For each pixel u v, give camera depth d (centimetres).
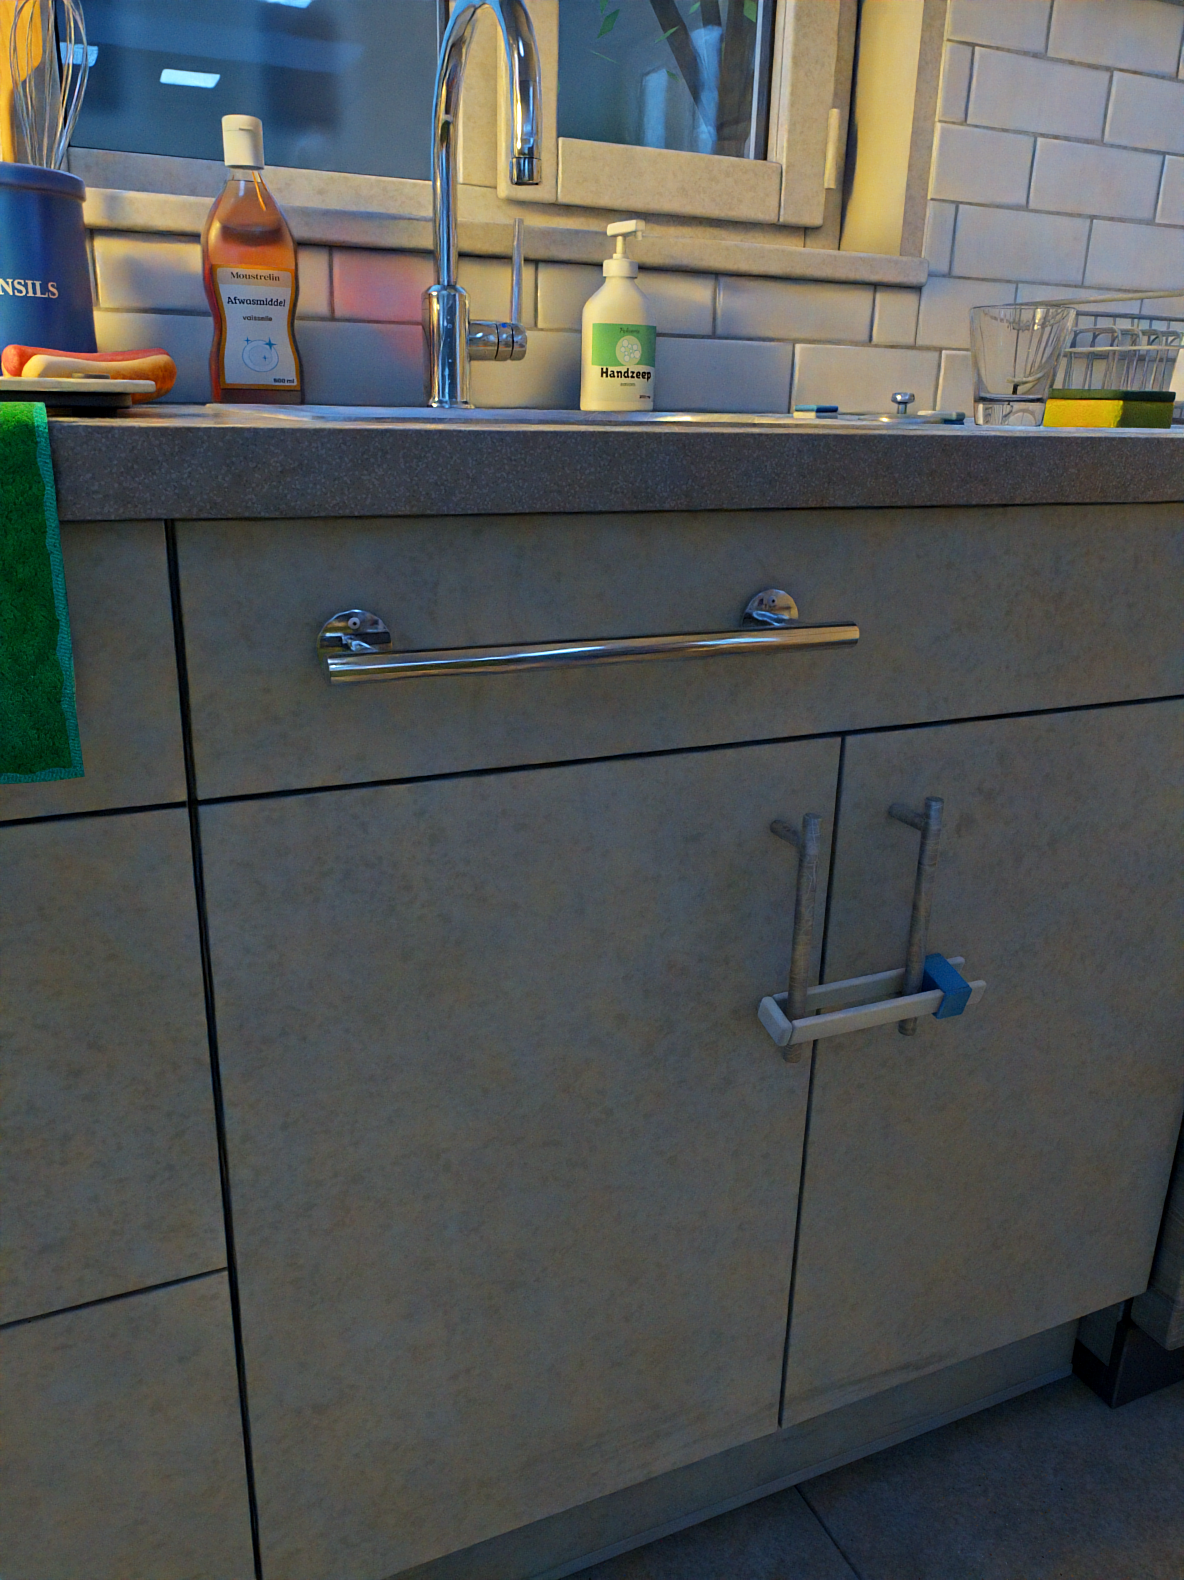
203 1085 65.4
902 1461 109.8
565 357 120.2
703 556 68.4
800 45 130.8
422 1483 80.6
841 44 135.0
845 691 75.4
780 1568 99.5
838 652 74.3
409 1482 80.1
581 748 68.9
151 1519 72.5
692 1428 90.0
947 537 75.1
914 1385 110.4
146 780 59.3
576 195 125.7
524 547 63.8
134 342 104.2
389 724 63.7
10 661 51.1
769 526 69.6
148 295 103.5
